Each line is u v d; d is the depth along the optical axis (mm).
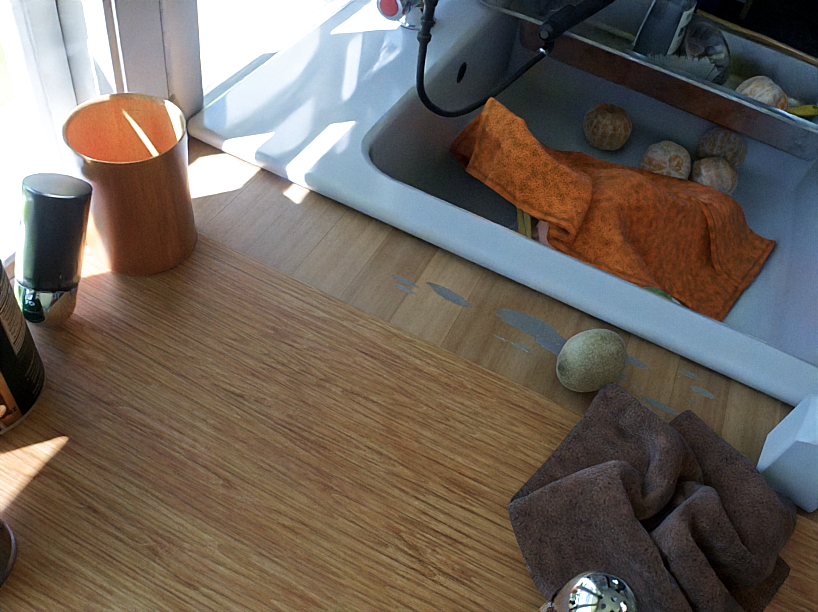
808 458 443
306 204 590
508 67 1043
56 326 465
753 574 389
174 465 415
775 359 542
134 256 491
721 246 853
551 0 978
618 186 748
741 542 410
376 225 588
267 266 533
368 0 819
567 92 1062
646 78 847
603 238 709
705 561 374
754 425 514
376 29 776
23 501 384
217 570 379
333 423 453
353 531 407
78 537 377
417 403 474
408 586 391
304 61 709
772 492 432
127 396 440
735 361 533
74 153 432
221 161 609
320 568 390
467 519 424
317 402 461
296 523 405
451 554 408
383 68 724
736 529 417
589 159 942
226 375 463
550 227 701
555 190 711
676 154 914
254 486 415
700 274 848
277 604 373
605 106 973
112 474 404
